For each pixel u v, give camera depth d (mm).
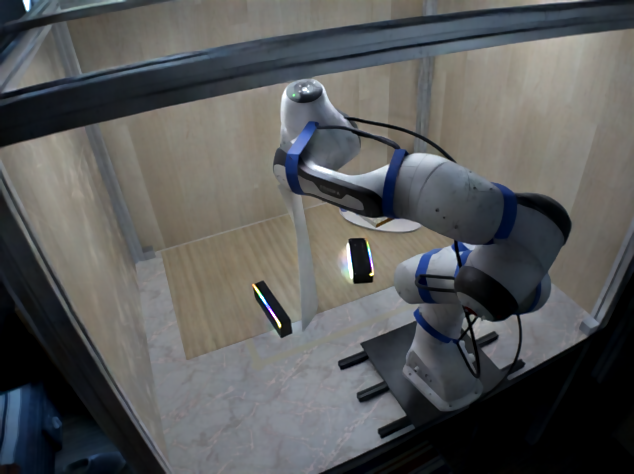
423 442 1763
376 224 1710
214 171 1614
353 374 1206
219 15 1332
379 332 1319
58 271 646
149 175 1519
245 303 1443
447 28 502
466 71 1537
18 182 571
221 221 1741
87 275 827
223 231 1770
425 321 1044
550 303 1364
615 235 1156
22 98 366
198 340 1326
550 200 647
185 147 1519
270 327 1355
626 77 997
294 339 1316
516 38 550
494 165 1547
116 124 1381
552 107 1239
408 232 1698
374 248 1632
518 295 621
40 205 647
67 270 697
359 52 485
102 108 399
